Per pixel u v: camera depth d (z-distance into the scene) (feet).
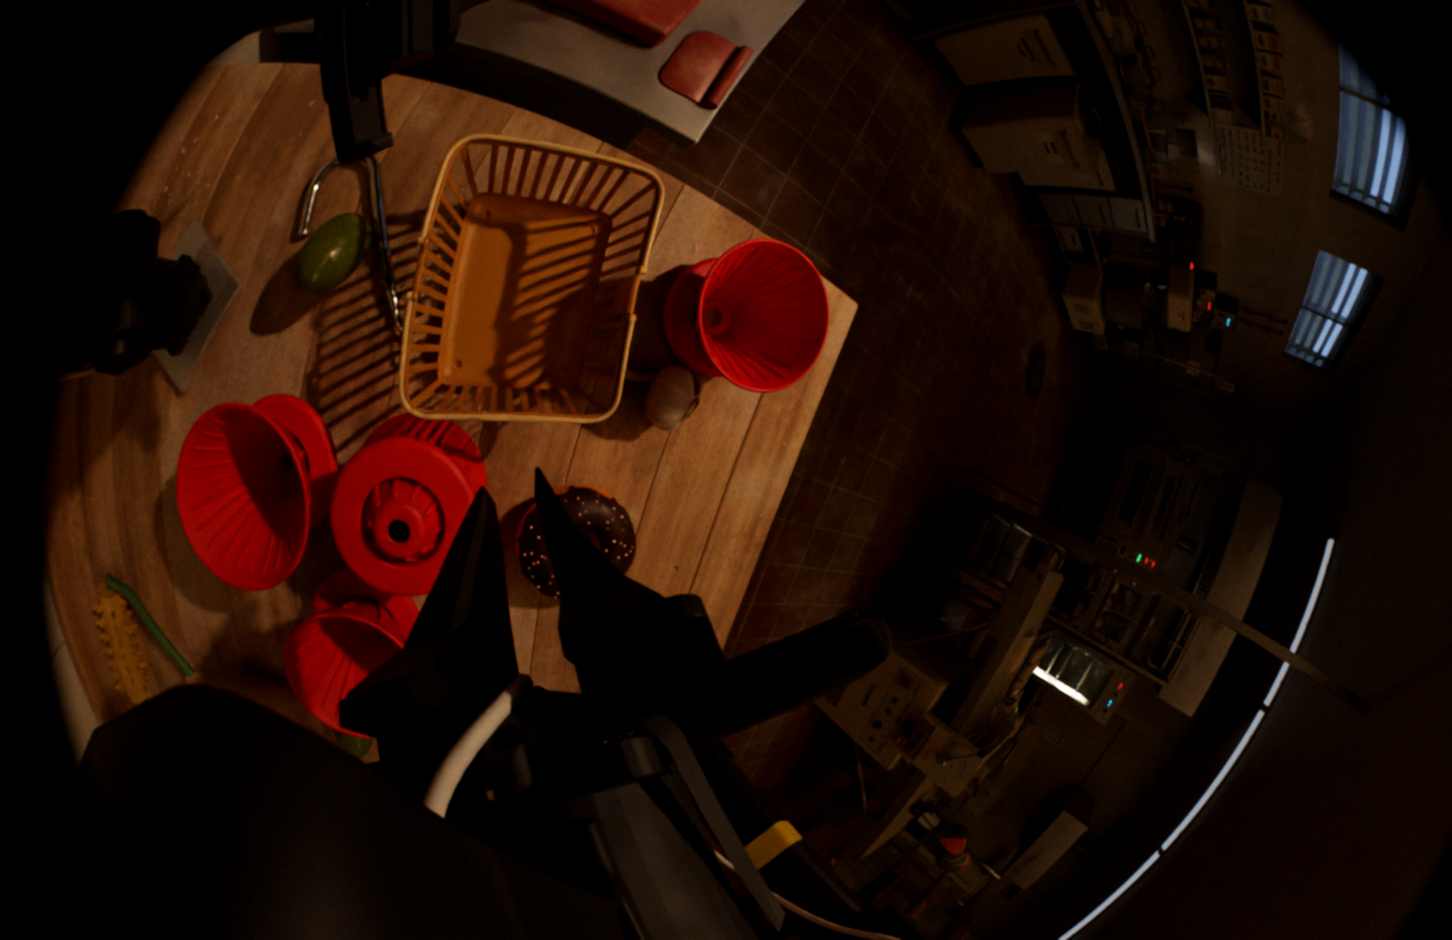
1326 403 5.035
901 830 7.487
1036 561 15.606
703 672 0.248
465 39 0.368
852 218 4.357
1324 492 5.256
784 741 8.382
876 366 5.653
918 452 7.086
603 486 1.121
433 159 0.468
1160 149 3.300
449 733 0.226
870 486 6.621
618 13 0.524
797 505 5.800
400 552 0.594
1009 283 6.977
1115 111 3.525
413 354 0.666
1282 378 6.257
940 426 7.215
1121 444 11.776
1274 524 6.607
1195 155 2.838
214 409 0.229
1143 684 11.990
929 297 5.741
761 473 1.451
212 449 0.267
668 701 0.240
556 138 0.620
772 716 0.311
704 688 0.247
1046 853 10.996
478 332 0.743
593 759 0.194
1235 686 8.038
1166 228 5.151
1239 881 2.524
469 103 0.435
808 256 4.277
